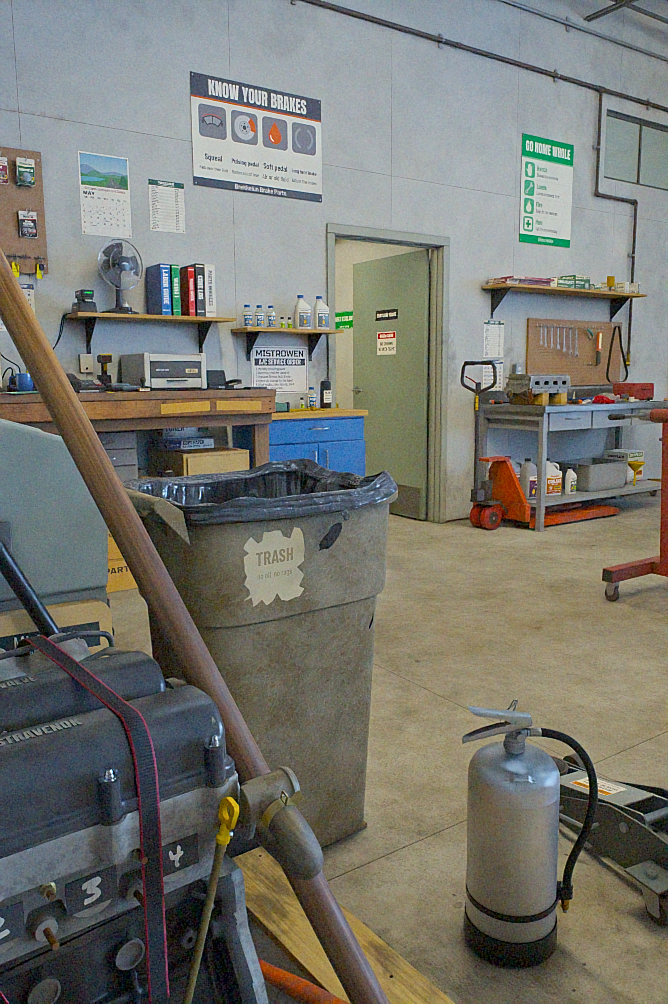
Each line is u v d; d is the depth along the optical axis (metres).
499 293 6.015
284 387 5.140
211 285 4.526
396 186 5.445
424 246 5.710
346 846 1.934
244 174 4.790
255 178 4.835
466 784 2.221
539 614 3.772
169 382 4.283
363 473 5.042
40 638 1.138
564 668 3.084
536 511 5.739
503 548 5.188
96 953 0.902
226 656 1.661
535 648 3.309
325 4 4.914
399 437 6.291
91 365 4.404
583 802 1.910
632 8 6.143
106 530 1.577
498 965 1.543
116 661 1.039
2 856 0.763
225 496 2.041
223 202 4.743
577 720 2.623
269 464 2.121
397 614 3.788
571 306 6.611
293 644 1.741
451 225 5.766
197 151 4.606
